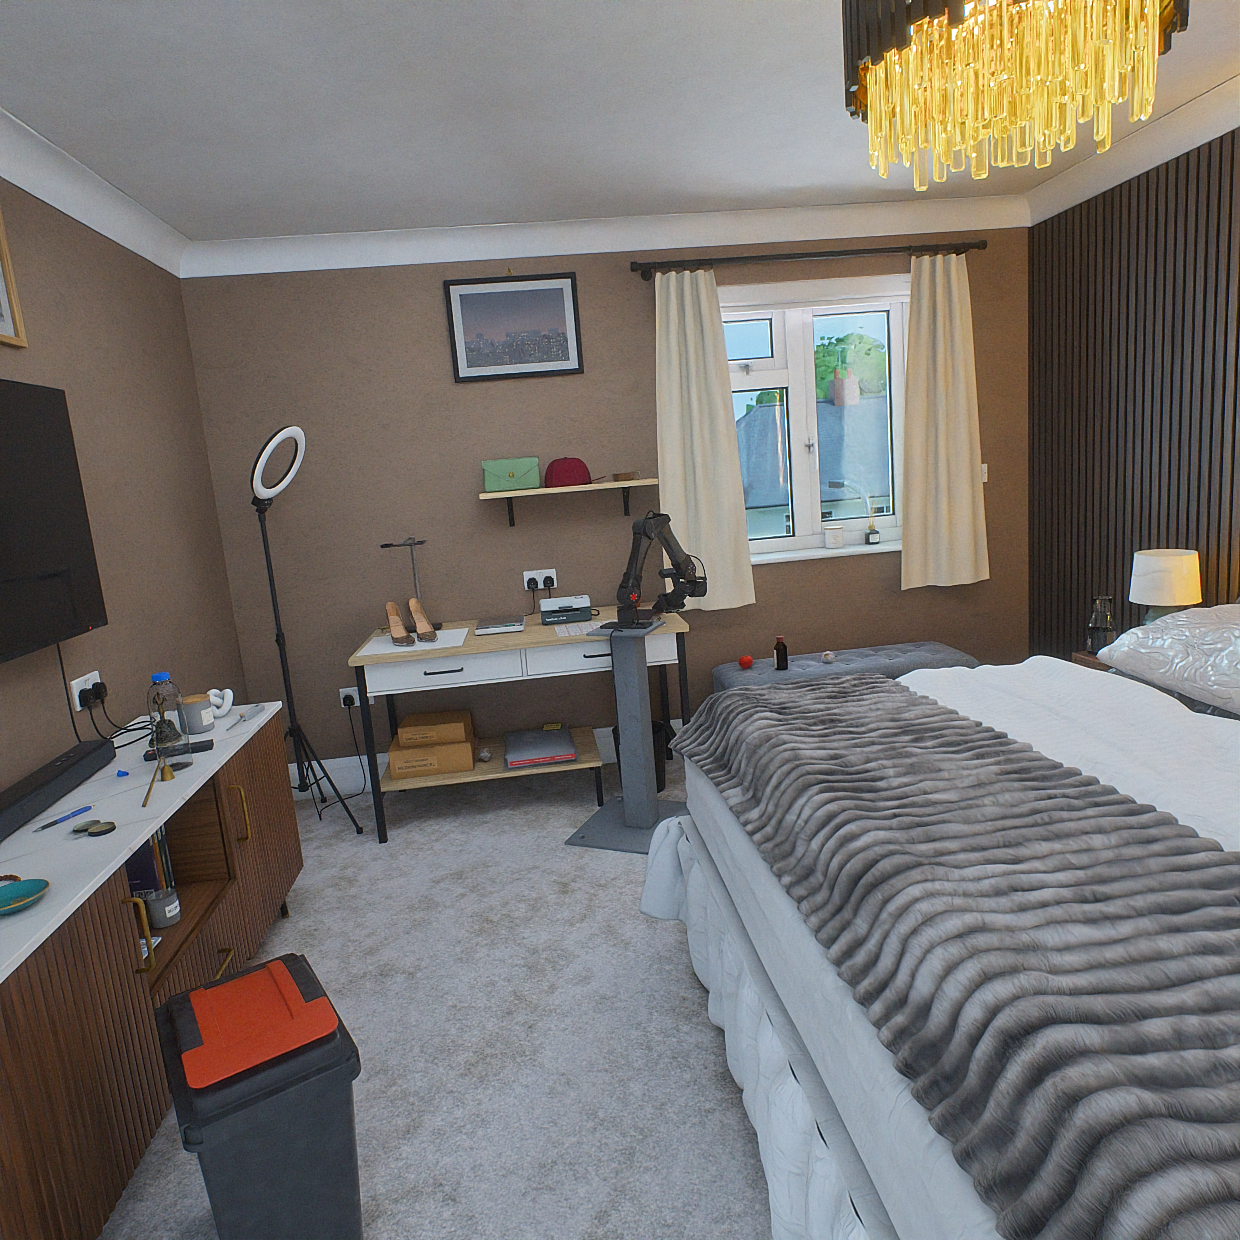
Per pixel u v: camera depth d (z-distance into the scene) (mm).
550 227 3545
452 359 3625
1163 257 3067
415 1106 1908
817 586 3990
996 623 4121
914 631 4080
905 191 3515
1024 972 1006
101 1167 1488
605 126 2573
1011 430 3975
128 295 2990
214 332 3525
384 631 3703
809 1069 1401
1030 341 3897
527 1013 2202
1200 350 2943
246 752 2401
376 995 2334
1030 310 3873
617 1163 1706
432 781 3381
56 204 2548
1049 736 1884
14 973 1305
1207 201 2859
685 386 3705
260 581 3704
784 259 3629
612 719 3982
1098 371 3465
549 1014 2190
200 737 2410
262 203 2998
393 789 3365
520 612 3853
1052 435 3819
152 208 2954
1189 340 2987
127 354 2936
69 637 2178
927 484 3905
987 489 4008
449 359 3646
